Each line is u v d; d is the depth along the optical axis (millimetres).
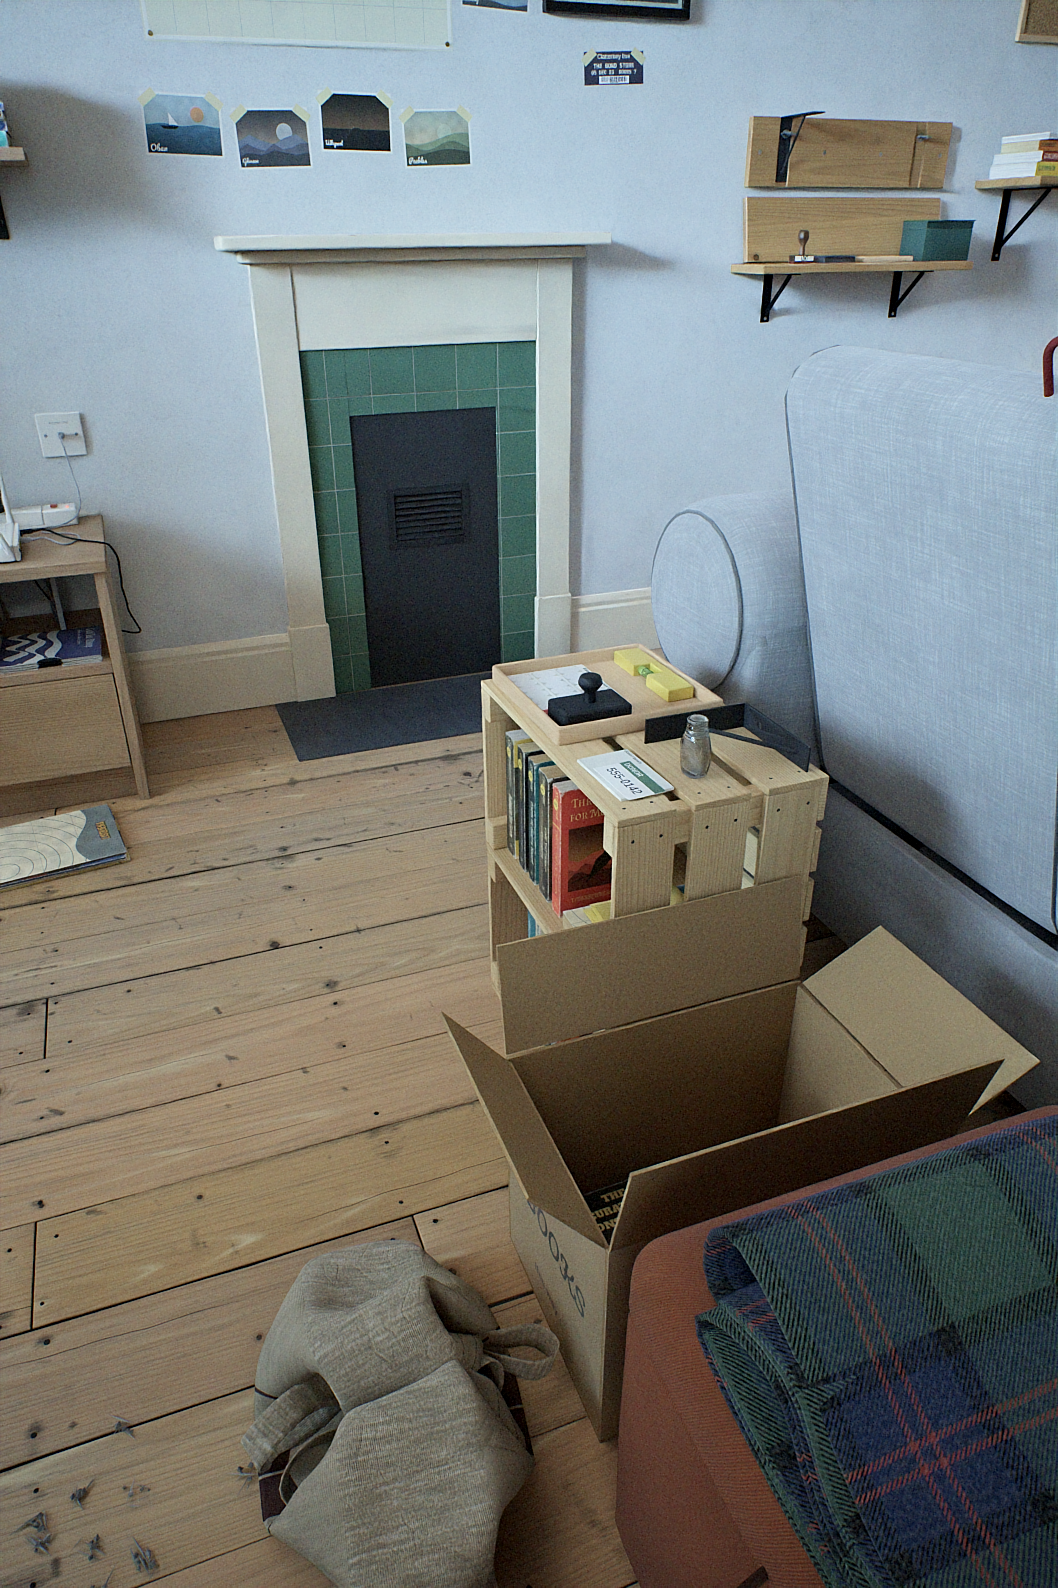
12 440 2132
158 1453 978
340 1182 1260
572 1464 965
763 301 2558
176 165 2024
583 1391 1003
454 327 2319
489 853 1473
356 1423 880
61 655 1987
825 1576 531
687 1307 672
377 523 2465
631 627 2819
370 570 2510
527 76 2168
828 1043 1124
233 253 2124
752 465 2754
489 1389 949
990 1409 537
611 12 2150
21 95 1895
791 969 1157
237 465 2306
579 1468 962
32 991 1589
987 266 2737
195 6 1925
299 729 2421
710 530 1397
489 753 1395
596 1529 916
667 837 1056
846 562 1223
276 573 2441
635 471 2645
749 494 1454
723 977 1127
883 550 1146
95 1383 1039
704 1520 665
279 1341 969
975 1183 616
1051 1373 550
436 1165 1281
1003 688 1050
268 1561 896
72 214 2000
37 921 1754
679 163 2351
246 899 1805
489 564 2610
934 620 1110
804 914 1182
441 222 2234
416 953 1663
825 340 2669
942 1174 620
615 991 1083
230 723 2467
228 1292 1129
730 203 2431
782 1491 563
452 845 1959
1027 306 2833
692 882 1096
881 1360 544
